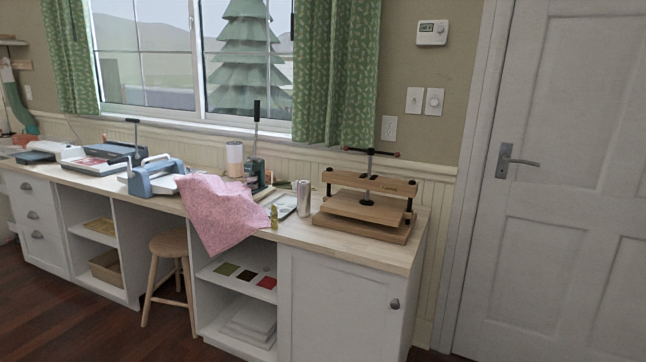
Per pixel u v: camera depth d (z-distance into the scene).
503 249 1.460
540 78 1.253
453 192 1.476
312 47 1.509
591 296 1.352
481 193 1.430
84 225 1.917
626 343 1.345
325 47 1.482
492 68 1.286
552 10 1.181
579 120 1.229
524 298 1.467
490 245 1.468
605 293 1.339
